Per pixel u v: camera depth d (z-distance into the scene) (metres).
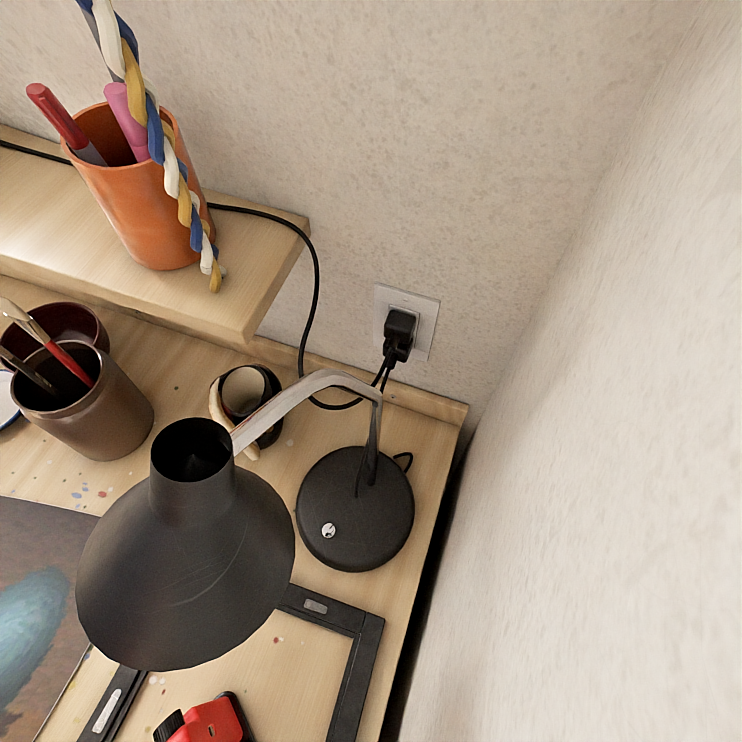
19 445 0.649
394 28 0.294
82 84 0.421
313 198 0.429
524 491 0.260
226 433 0.233
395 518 0.584
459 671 0.294
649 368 0.146
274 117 0.375
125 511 0.252
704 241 0.138
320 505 0.589
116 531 0.250
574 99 0.291
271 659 0.531
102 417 0.559
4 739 0.510
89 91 0.424
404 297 0.488
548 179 0.337
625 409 0.154
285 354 0.672
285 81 0.347
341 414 0.674
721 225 0.132
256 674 0.525
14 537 0.590
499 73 0.293
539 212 0.361
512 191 0.354
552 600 0.169
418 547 0.588
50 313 0.681
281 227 0.441
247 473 0.288
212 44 0.345
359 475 0.571
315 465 0.617
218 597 0.246
